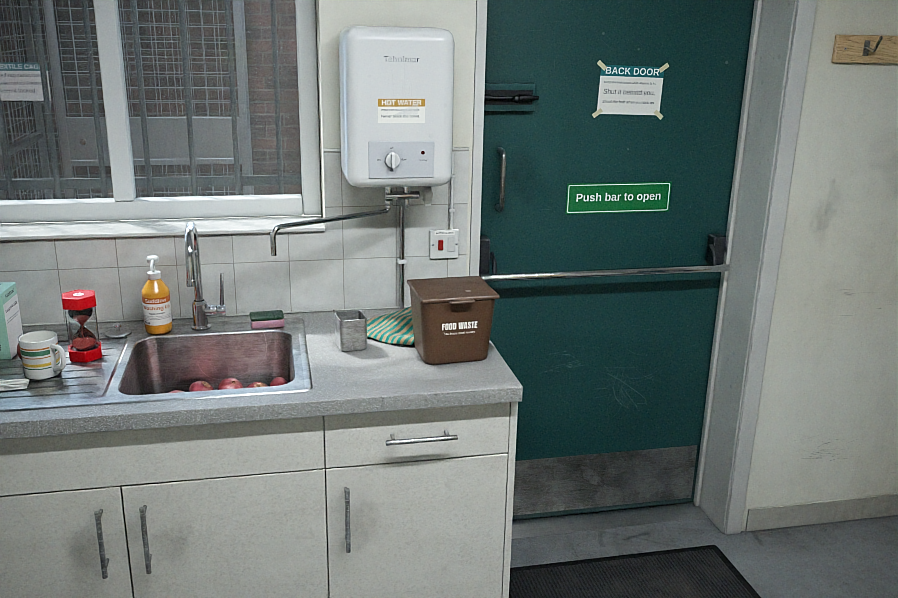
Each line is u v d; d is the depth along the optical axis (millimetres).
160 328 2261
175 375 2292
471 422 2036
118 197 2401
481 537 2143
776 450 2991
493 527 2141
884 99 2656
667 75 2693
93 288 2329
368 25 2273
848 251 2800
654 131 2742
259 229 2360
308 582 2079
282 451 1958
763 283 2752
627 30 2622
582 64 2626
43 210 2371
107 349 2181
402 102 2147
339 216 2232
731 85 2748
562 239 2791
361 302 2499
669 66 2685
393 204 2429
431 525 2101
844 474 3088
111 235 2282
